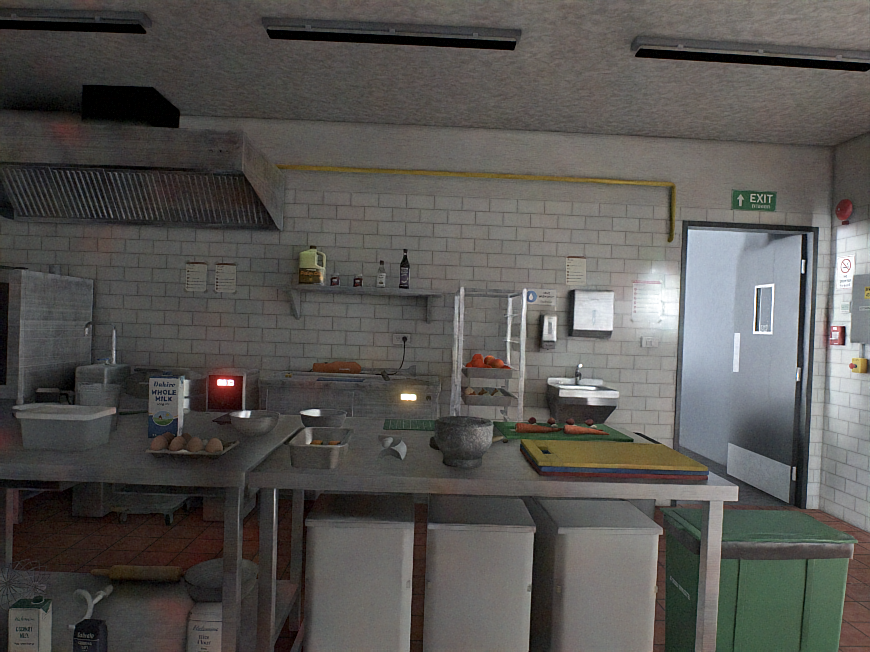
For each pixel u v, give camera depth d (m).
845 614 2.609
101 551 3.017
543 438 1.985
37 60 3.249
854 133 3.920
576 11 2.571
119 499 3.727
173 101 3.825
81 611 1.976
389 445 1.528
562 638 1.701
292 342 4.128
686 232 4.184
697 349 6.245
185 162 3.154
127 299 4.093
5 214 3.939
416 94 3.578
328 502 1.846
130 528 3.365
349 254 4.131
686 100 3.501
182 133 3.152
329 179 4.121
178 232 4.097
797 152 4.210
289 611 2.103
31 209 3.975
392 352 4.148
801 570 1.796
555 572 1.717
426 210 4.142
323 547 1.681
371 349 4.144
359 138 4.123
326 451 1.473
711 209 4.197
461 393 3.617
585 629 1.704
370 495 1.939
